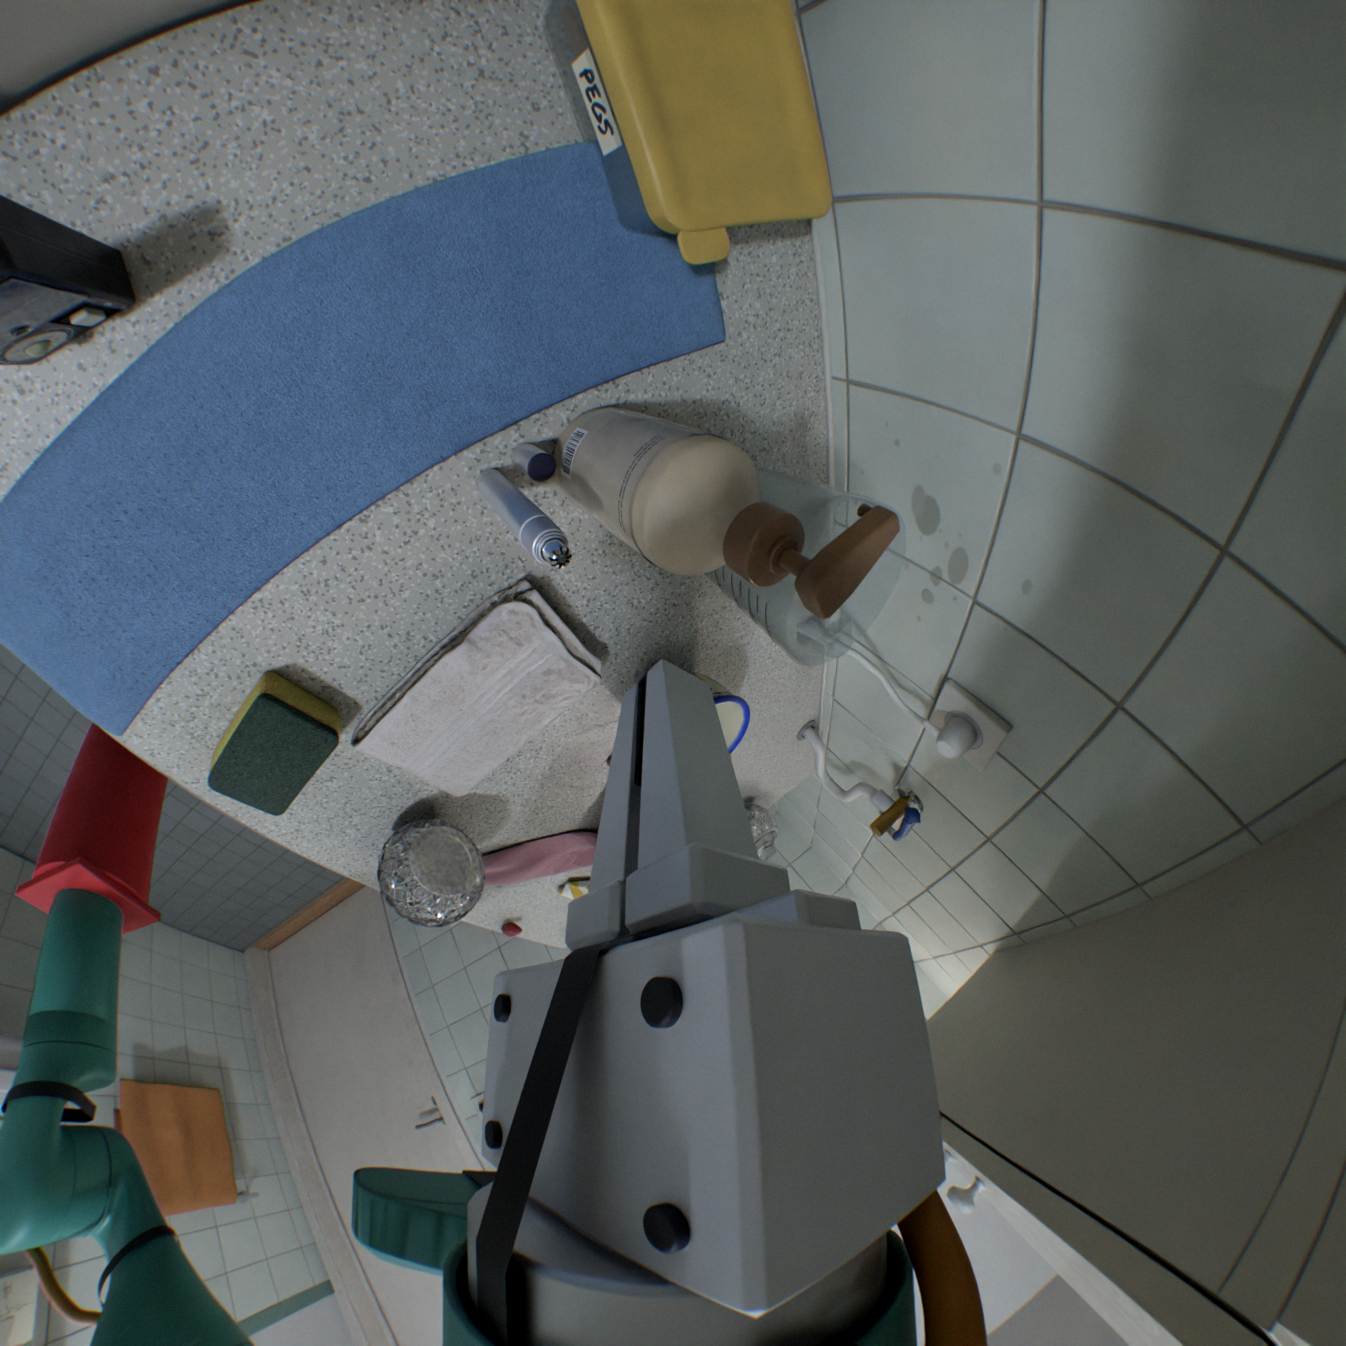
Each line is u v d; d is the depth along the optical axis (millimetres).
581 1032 53
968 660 379
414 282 141
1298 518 76
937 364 233
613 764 111
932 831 603
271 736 214
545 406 227
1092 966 274
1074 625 256
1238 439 90
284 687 223
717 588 411
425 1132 929
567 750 432
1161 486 147
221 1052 848
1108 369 137
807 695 655
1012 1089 216
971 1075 293
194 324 85
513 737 344
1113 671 239
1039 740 340
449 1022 1110
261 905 1283
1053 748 327
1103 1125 105
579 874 607
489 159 115
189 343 89
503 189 126
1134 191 57
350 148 76
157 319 74
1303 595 86
